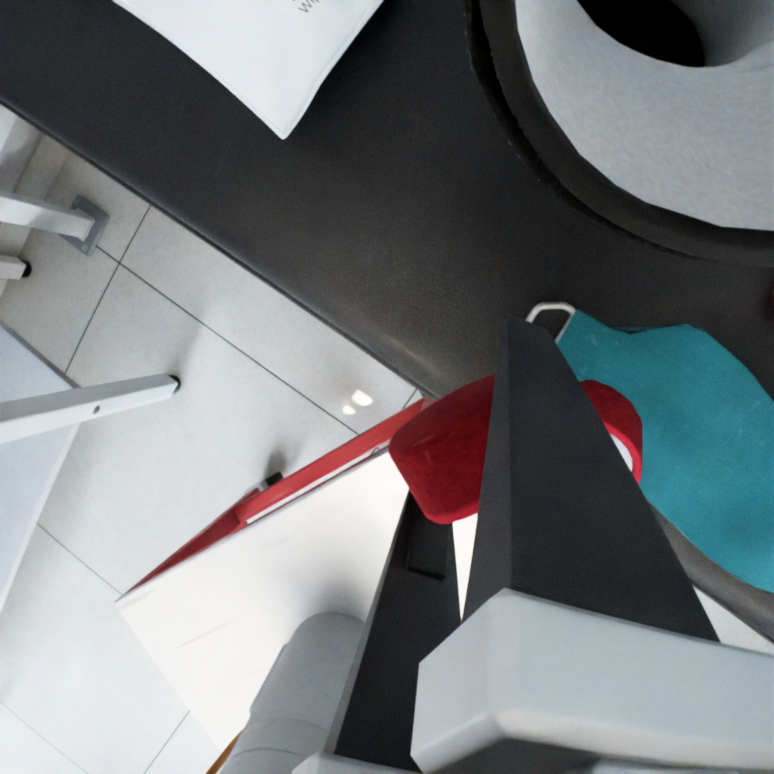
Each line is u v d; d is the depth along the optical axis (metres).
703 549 0.307
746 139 0.163
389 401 0.898
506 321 0.103
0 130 0.616
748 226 0.144
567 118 0.149
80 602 1.060
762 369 0.294
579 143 0.148
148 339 0.945
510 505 0.057
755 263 0.139
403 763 0.086
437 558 0.119
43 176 0.894
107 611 1.052
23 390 0.710
